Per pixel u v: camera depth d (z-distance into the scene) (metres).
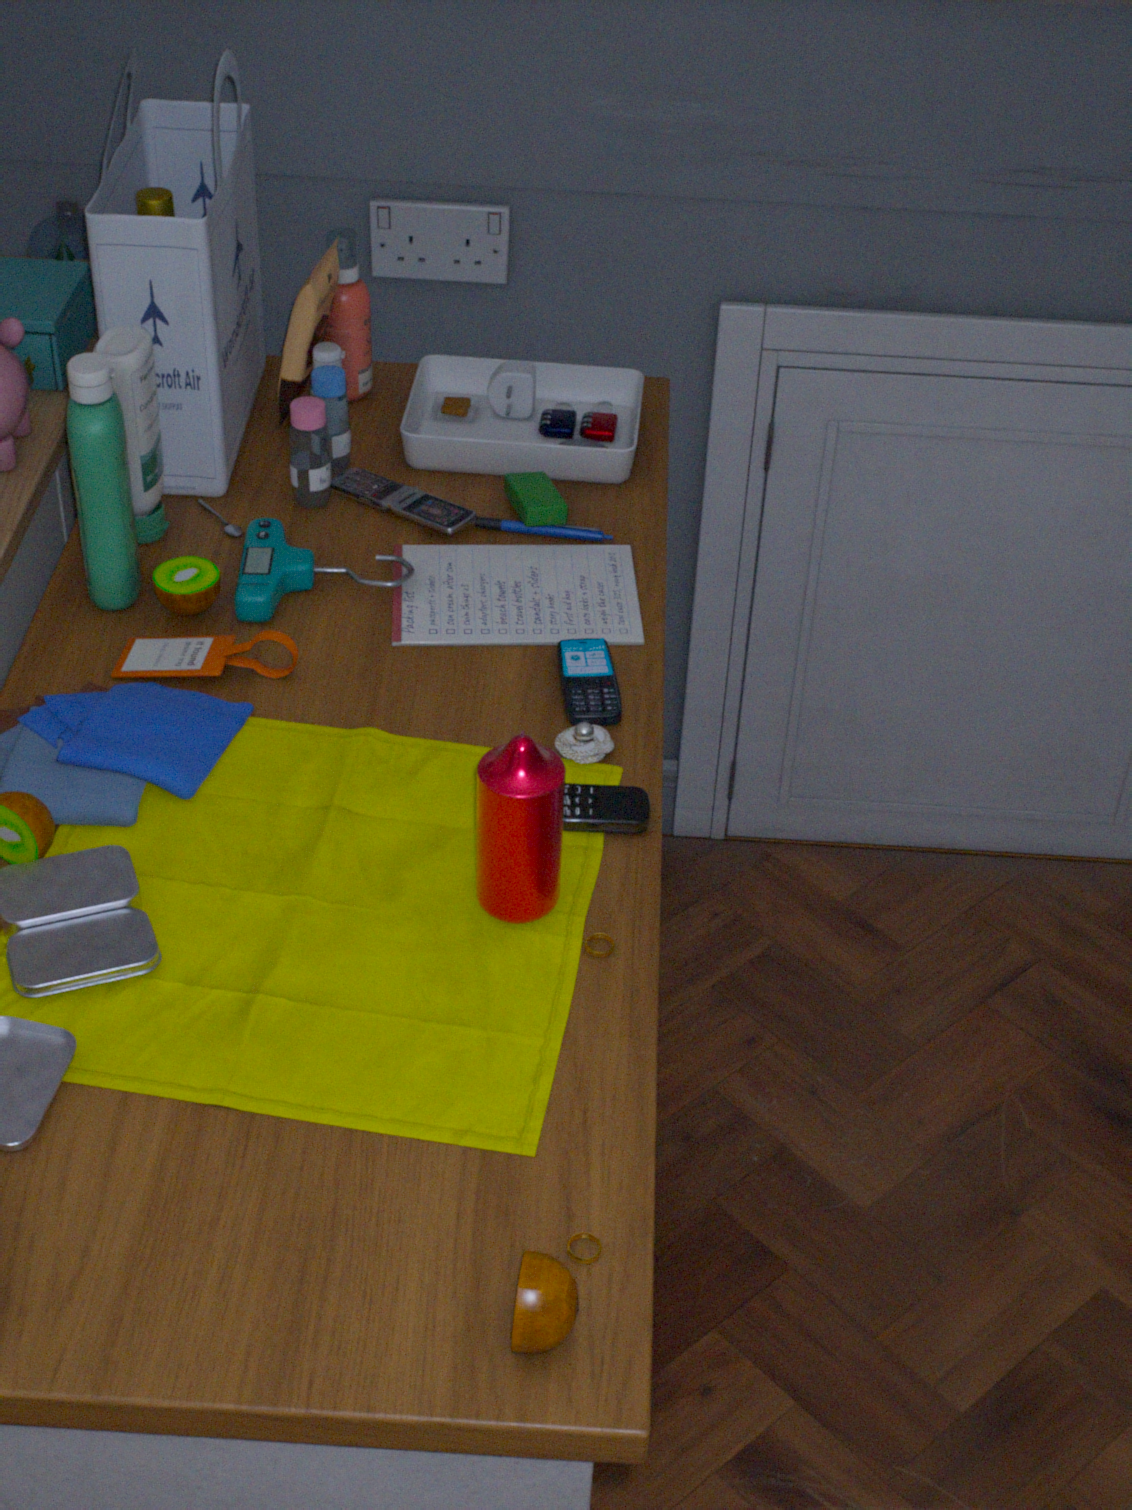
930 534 2.358
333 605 1.745
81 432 1.620
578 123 2.091
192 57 2.068
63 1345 1.162
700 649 2.474
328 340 1.978
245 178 1.894
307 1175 1.264
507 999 1.387
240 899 1.454
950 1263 2.143
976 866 2.636
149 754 1.529
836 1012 2.422
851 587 2.408
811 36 2.025
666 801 2.629
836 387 2.247
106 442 1.626
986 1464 1.960
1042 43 2.018
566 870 1.491
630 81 2.062
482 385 2.030
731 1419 1.988
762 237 2.162
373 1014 1.372
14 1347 1.160
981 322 2.191
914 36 2.020
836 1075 2.344
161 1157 1.271
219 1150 1.277
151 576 1.769
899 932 2.534
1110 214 2.124
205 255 1.725
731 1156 2.245
